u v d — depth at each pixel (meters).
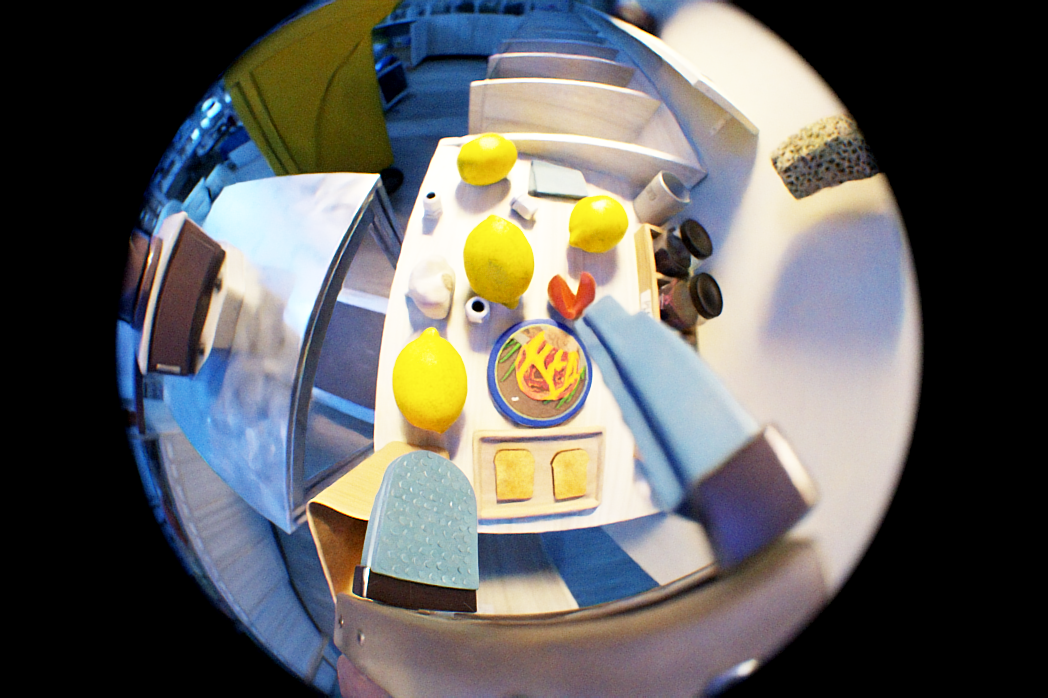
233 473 0.171
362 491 0.124
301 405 0.248
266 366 0.216
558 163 0.351
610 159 0.328
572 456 0.273
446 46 1.333
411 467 0.078
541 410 0.281
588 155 0.328
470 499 0.088
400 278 0.282
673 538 0.296
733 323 0.278
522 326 0.287
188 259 0.092
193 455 0.302
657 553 0.316
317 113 0.455
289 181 0.247
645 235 0.319
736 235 0.260
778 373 0.195
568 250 0.327
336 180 0.264
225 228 0.207
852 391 0.080
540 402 0.282
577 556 1.134
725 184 0.259
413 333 0.277
